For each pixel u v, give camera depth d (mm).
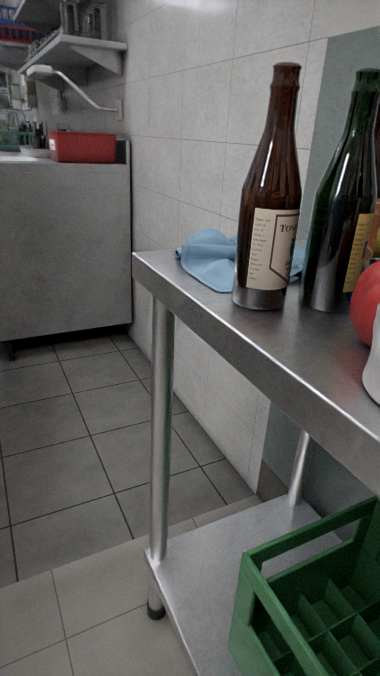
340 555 773
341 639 754
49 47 1813
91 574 1065
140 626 958
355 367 346
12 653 896
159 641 932
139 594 1025
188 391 1693
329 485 1008
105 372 1955
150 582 930
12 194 1720
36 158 1953
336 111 825
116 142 1946
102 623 960
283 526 985
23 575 1053
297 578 735
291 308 460
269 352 363
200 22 1212
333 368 343
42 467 1391
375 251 646
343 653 680
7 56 3159
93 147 1812
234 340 404
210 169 1284
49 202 1795
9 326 1935
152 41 1513
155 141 1619
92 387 1836
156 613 960
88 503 1267
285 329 408
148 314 1986
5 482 1324
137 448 1498
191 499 1300
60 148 1758
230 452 1444
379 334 289
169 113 1477
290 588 739
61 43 1674
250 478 1346
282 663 679
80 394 1783
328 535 969
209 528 970
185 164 1426
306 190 931
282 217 404
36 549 1120
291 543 675
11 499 1265
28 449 1465
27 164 1700
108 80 2002
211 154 1266
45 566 1078
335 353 367
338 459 299
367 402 300
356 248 422
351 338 397
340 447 295
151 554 888
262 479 1281
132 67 1715
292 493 1034
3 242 1779
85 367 1987
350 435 285
